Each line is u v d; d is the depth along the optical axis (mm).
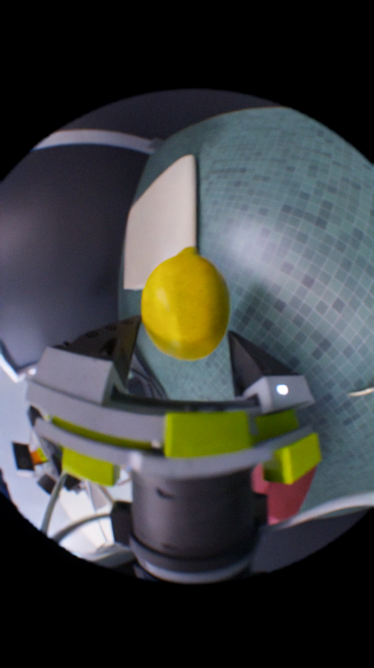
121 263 485
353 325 77
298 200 75
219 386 241
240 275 164
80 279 405
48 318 376
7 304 182
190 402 67
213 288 86
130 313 498
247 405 74
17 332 264
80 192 179
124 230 398
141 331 449
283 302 134
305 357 126
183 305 83
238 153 78
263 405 67
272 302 143
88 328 565
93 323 572
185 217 170
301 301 118
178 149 129
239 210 130
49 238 214
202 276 84
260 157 65
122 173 212
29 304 275
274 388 67
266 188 91
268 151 51
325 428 105
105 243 386
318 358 114
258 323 163
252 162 78
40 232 172
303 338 125
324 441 103
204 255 195
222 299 93
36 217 123
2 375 530
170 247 211
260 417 62
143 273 313
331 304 93
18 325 260
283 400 63
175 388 370
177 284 81
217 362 231
